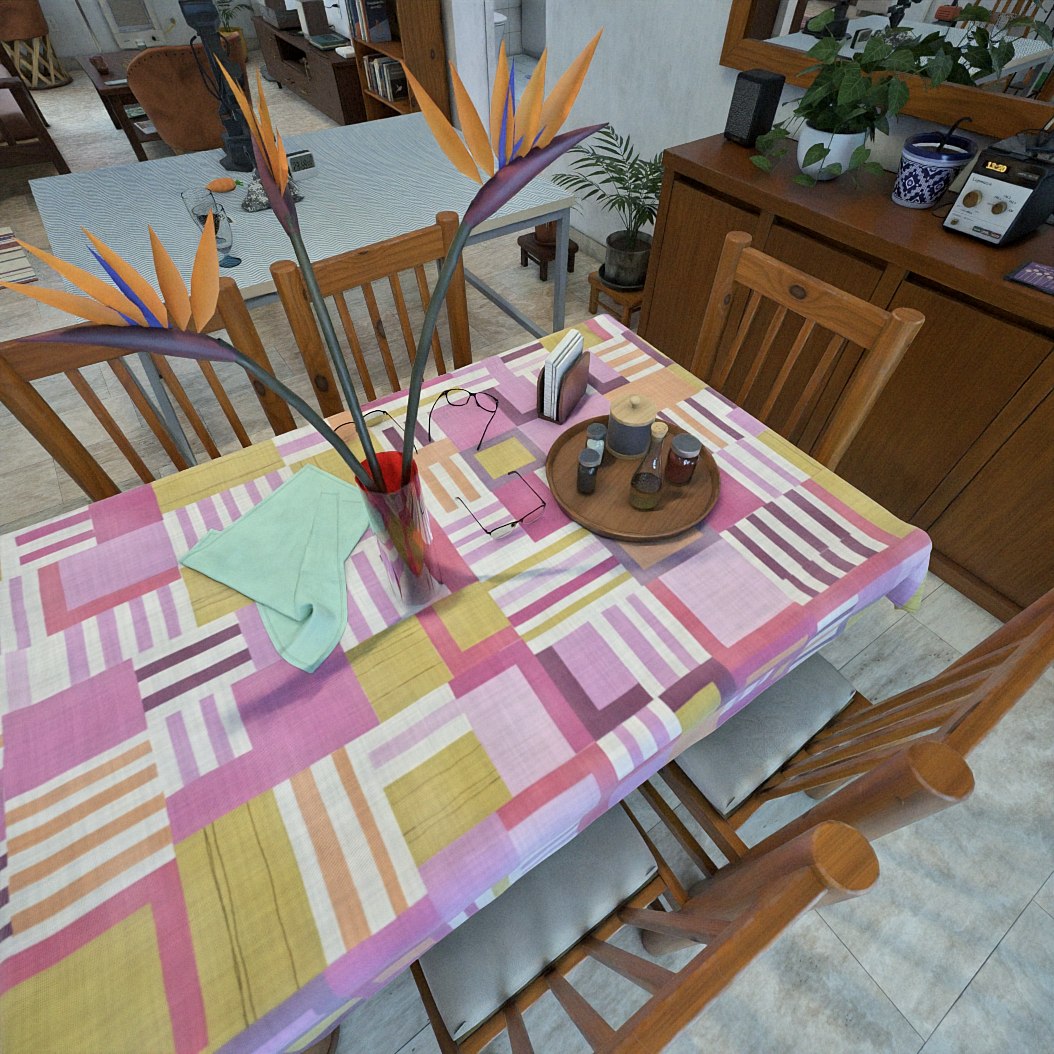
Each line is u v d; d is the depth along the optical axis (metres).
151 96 3.356
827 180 1.922
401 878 0.727
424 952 0.824
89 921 0.704
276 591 0.992
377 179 2.100
